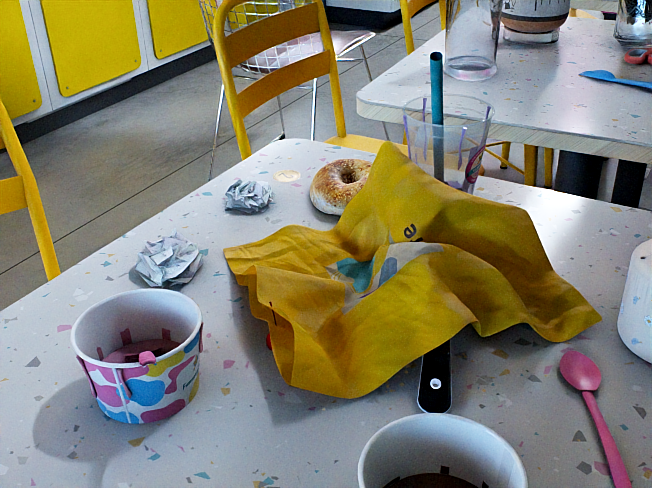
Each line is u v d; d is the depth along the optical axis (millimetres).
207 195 862
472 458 461
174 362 526
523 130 1026
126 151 2872
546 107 1078
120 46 3221
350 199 791
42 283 2083
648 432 524
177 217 818
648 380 571
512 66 1246
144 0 3297
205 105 3292
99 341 578
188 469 506
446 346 572
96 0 3047
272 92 1577
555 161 2690
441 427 461
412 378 580
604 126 1010
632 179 2074
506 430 529
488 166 2669
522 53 1308
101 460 515
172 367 527
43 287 704
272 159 945
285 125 3062
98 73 3148
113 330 587
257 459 512
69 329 646
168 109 3261
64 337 637
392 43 4057
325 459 510
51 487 496
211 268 726
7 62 2751
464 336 623
